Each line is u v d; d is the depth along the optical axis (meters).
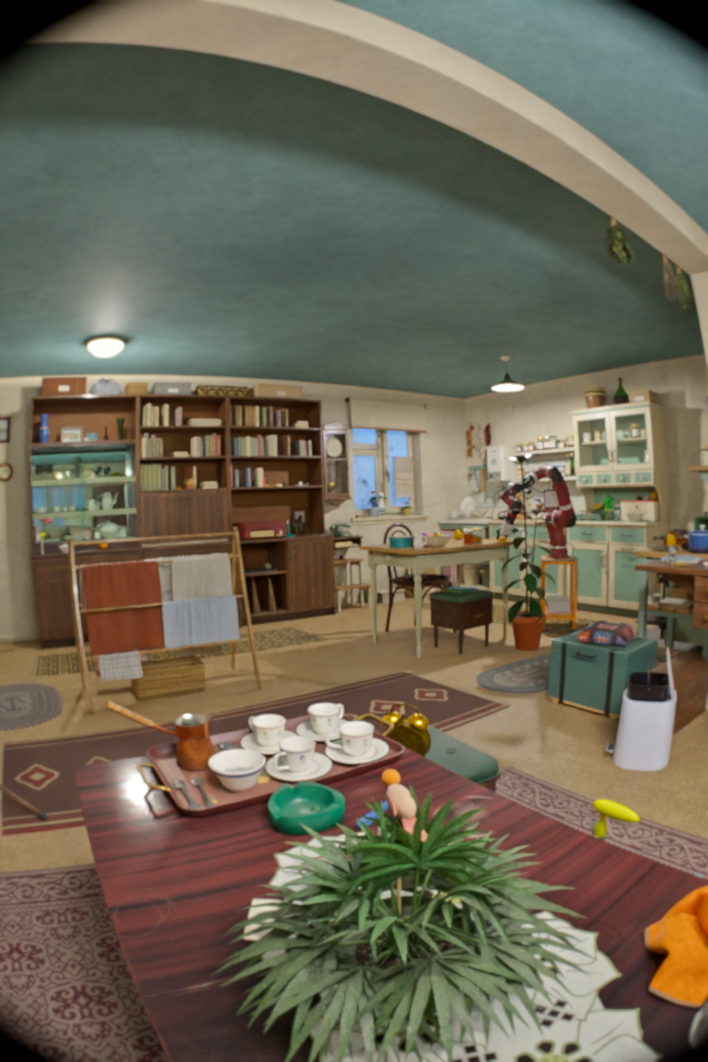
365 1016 0.276
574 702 2.595
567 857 0.588
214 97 1.226
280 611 5.199
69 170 1.445
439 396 6.664
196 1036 0.309
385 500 6.463
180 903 0.520
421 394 6.519
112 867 0.573
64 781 1.850
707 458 2.318
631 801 1.625
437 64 1.000
